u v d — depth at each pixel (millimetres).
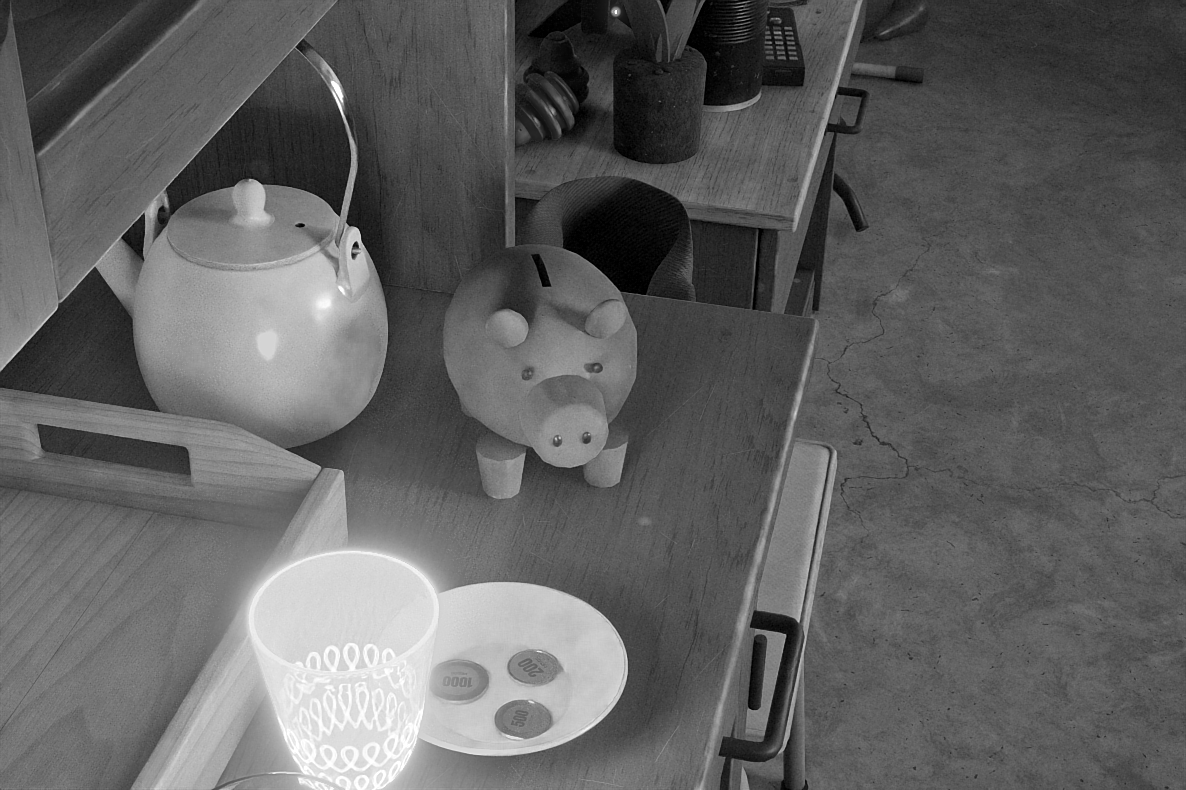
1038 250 2896
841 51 1972
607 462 927
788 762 1885
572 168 1734
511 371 882
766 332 1065
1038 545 2282
